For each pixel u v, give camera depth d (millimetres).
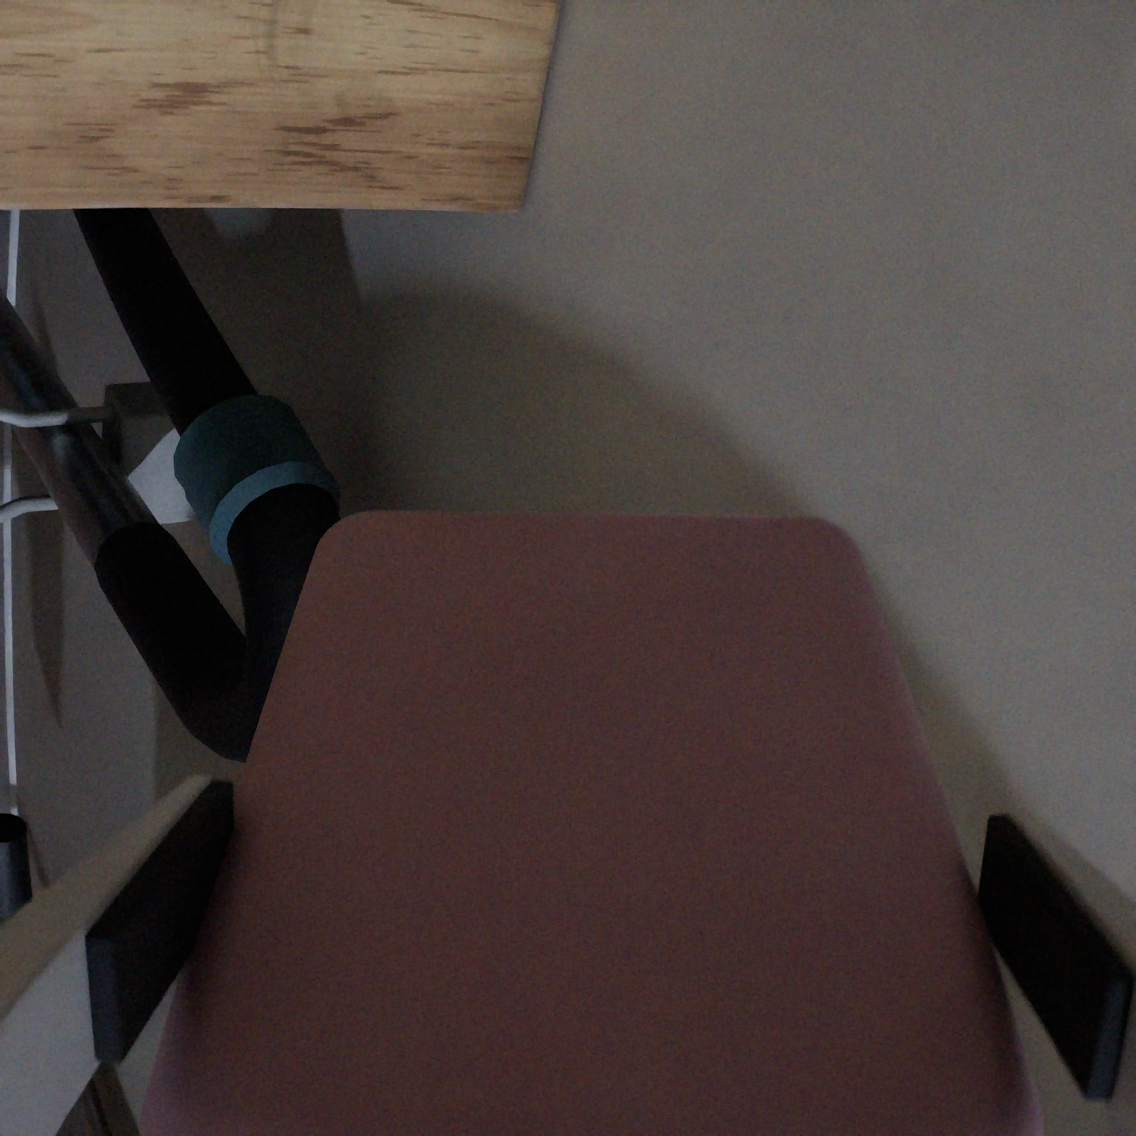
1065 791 254
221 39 328
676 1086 92
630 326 362
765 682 136
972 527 269
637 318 359
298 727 128
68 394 683
